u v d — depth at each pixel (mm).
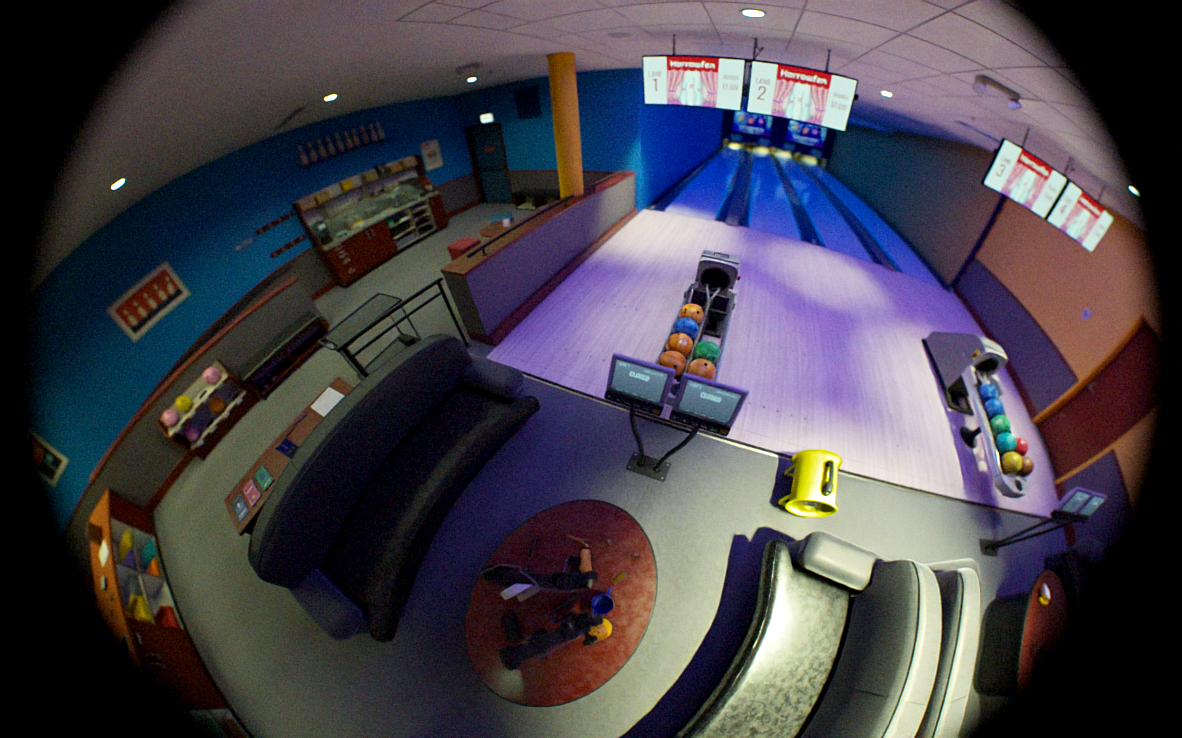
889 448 1964
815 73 1481
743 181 8440
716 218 5741
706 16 1225
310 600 907
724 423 1397
